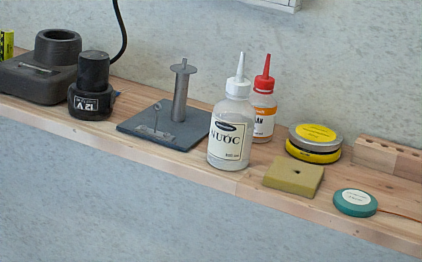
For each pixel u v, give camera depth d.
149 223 0.969
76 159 0.990
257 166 0.730
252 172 0.716
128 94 0.867
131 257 0.999
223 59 0.854
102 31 0.914
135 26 0.891
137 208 0.970
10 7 0.964
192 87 0.882
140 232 0.980
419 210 0.690
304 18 0.798
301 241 0.879
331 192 0.699
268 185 0.689
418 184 0.745
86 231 1.020
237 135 0.694
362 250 0.849
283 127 0.839
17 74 0.796
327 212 0.660
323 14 0.788
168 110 0.820
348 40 0.784
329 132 0.781
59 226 1.038
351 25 0.778
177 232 0.954
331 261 0.870
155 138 0.743
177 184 0.932
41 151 1.012
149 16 0.879
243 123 0.691
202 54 0.864
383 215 0.670
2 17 0.974
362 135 0.786
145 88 0.894
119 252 1.005
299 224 0.874
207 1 0.841
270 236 0.896
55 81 0.792
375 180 0.739
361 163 0.768
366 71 0.786
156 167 0.724
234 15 0.832
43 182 1.027
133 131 0.752
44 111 0.784
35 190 1.038
